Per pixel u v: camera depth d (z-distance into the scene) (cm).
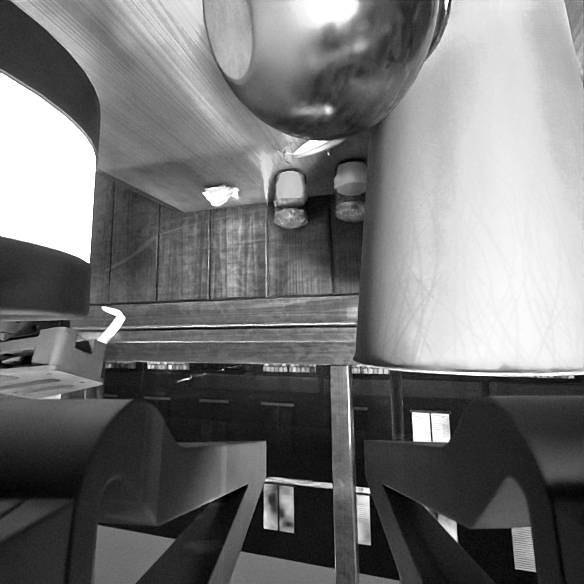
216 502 8.0
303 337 68.0
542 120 22.8
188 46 32.8
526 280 20.1
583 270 20.8
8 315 8.3
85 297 11.0
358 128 22.4
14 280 8.1
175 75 36.6
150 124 45.3
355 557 65.0
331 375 69.9
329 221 70.1
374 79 18.7
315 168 59.0
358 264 67.3
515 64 23.7
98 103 12.0
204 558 6.6
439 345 20.5
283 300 70.1
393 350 22.4
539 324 19.5
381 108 21.0
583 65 36.2
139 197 84.8
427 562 6.4
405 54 18.4
